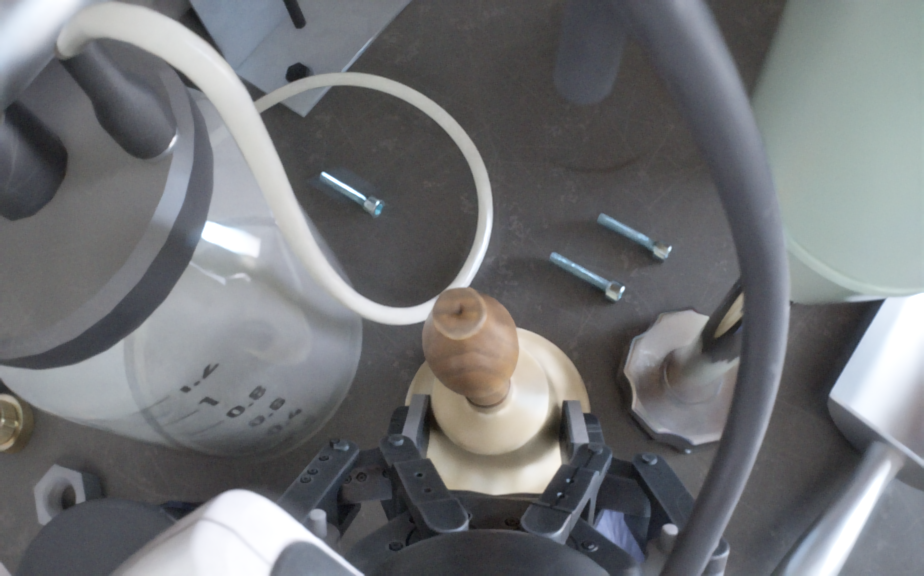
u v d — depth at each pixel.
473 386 0.187
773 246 0.078
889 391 0.294
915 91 0.072
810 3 0.085
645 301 0.326
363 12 0.396
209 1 0.345
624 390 0.306
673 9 0.050
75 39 0.138
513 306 0.333
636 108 0.359
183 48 0.360
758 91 0.114
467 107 0.370
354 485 0.241
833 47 0.082
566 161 0.353
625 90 0.363
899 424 0.291
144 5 0.337
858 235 0.102
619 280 0.331
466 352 0.172
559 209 0.346
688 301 0.324
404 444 0.245
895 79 0.074
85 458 0.332
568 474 0.219
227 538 0.086
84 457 0.332
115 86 0.150
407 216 0.353
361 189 0.361
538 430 0.263
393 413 0.278
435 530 0.188
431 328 0.174
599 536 0.198
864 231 0.100
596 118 0.360
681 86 0.058
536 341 0.317
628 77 0.366
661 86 0.362
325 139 0.374
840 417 0.282
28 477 0.332
